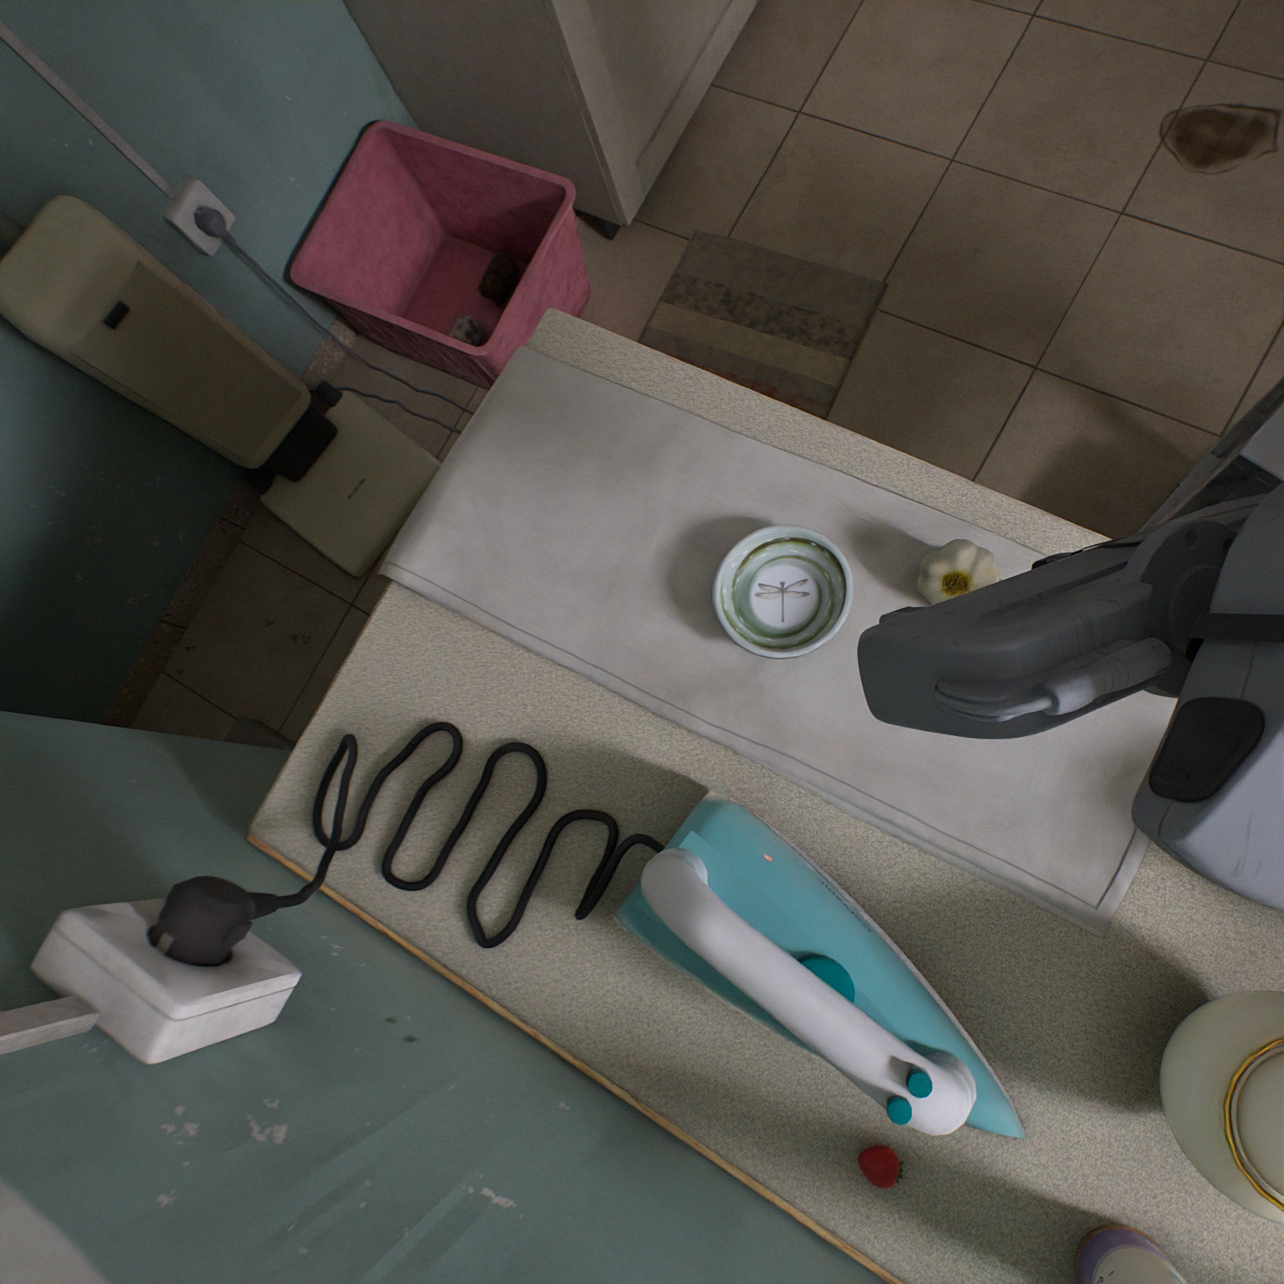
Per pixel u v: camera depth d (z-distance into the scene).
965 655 0.247
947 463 1.441
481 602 0.608
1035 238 1.467
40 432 1.290
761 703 0.555
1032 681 0.235
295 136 1.416
